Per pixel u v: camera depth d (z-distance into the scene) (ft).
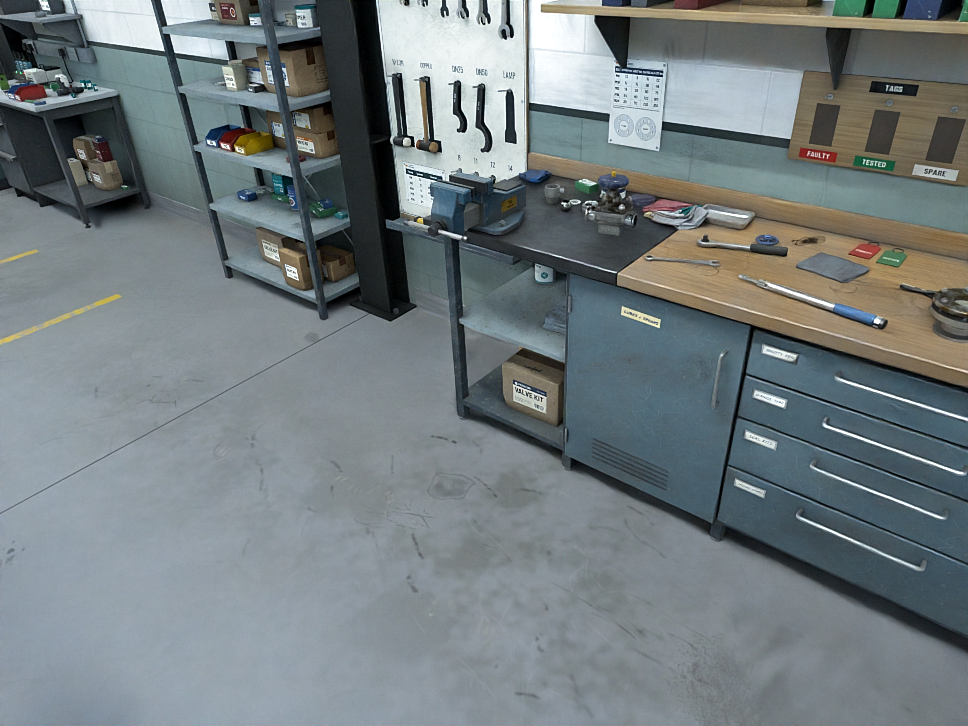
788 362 6.049
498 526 7.951
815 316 5.804
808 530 6.701
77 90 15.691
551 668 6.442
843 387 5.831
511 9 8.507
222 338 11.804
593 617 6.884
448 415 9.742
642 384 7.206
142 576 7.552
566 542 7.710
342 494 8.496
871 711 5.982
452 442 9.243
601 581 7.246
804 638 6.595
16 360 11.474
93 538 8.052
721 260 6.775
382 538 7.870
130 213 17.144
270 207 12.630
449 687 6.325
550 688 6.277
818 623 6.724
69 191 17.113
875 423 5.794
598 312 7.151
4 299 13.405
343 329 11.893
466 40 9.132
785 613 6.833
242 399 10.273
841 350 5.582
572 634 6.733
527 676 6.385
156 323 12.345
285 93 10.175
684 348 6.674
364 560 7.612
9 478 8.999
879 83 6.430
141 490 8.704
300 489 8.601
